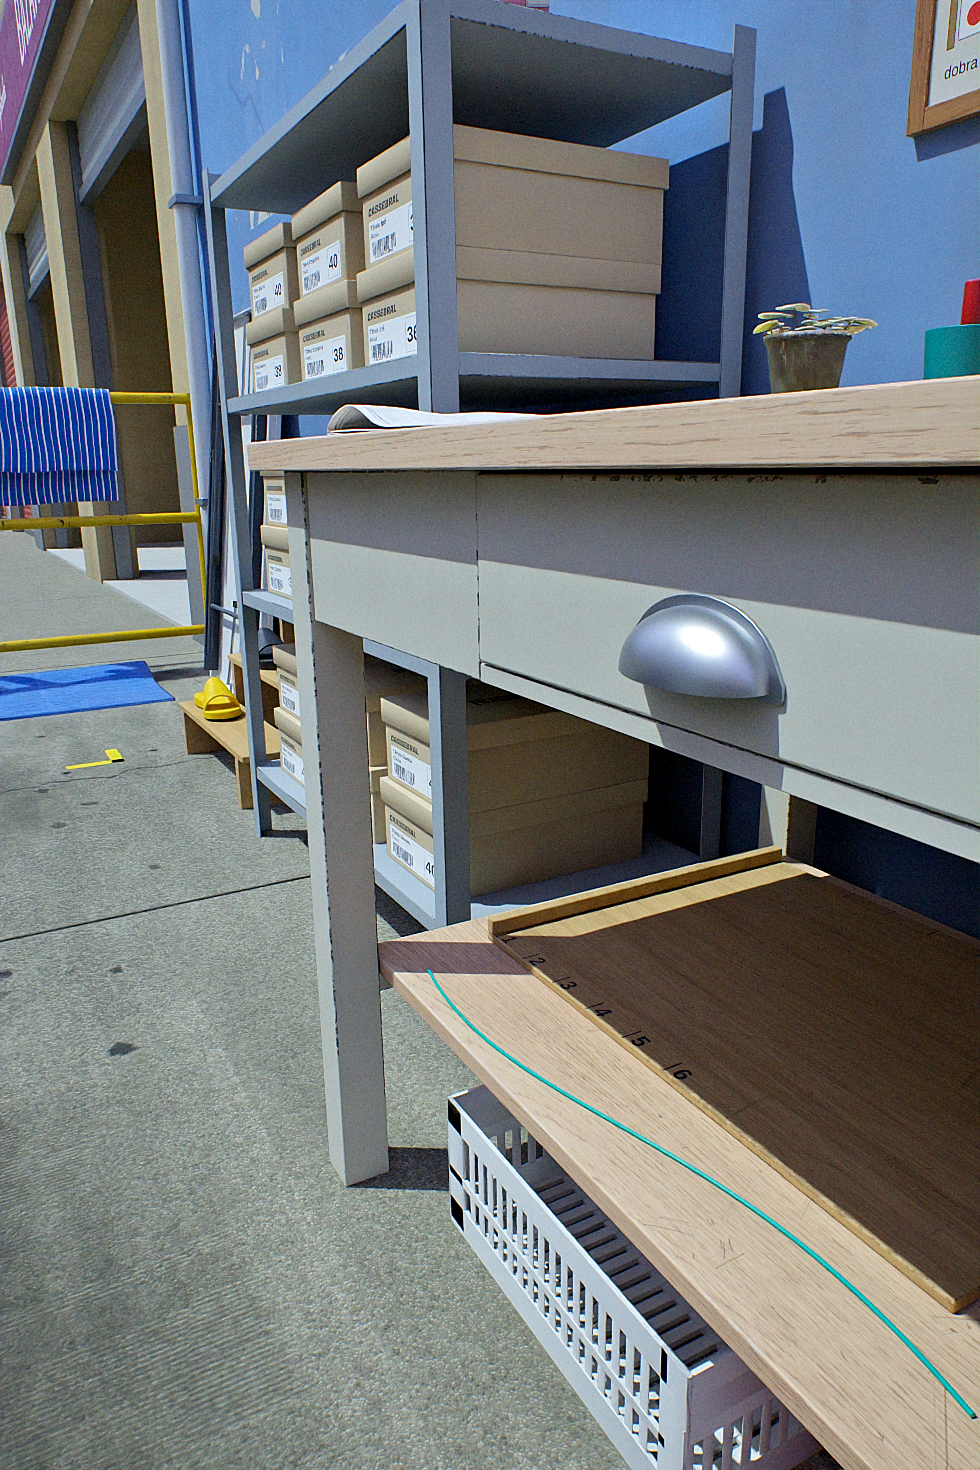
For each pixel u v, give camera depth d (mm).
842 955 993
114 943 1619
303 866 1919
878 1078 795
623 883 1131
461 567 643
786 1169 696
